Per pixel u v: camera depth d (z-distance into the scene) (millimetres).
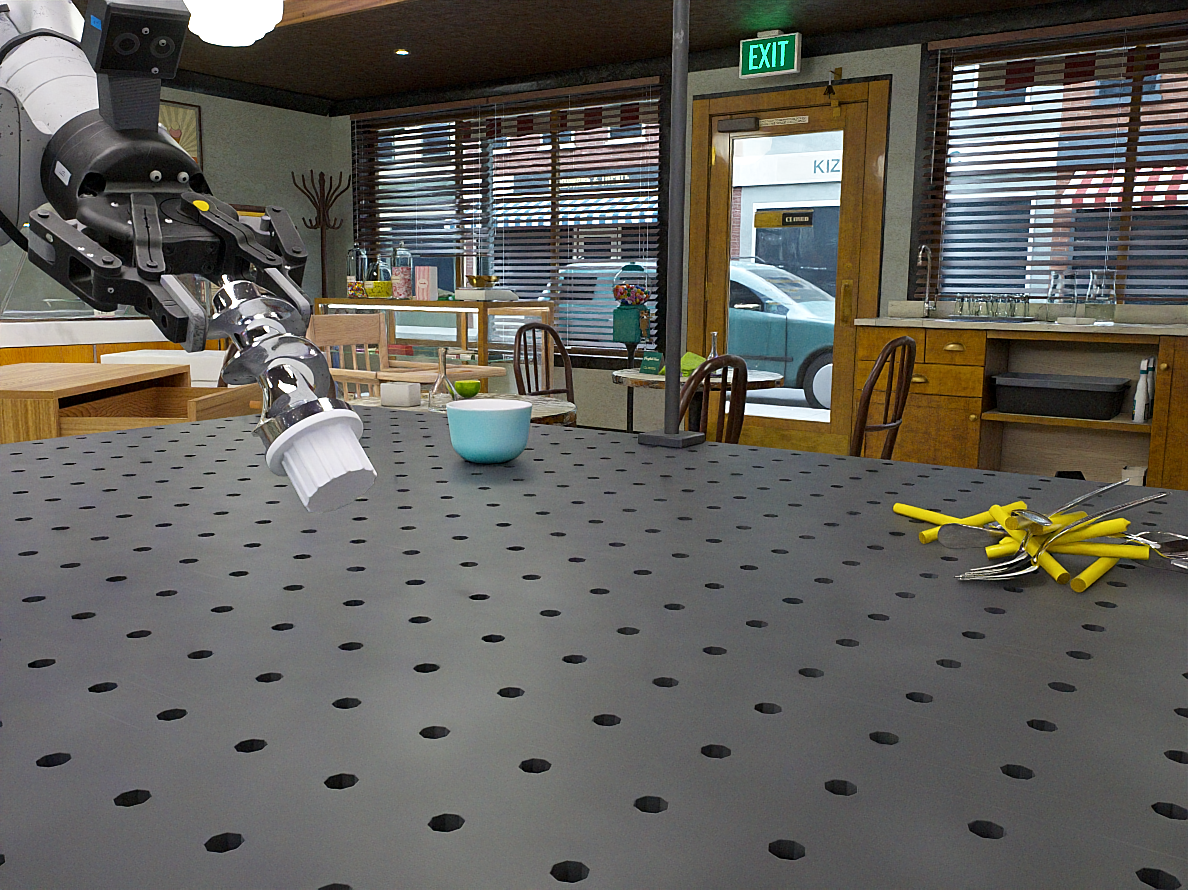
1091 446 4776
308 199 7447
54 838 338
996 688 475
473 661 502
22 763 390
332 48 5769
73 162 527
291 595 604
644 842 340
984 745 415
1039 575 665
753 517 824
